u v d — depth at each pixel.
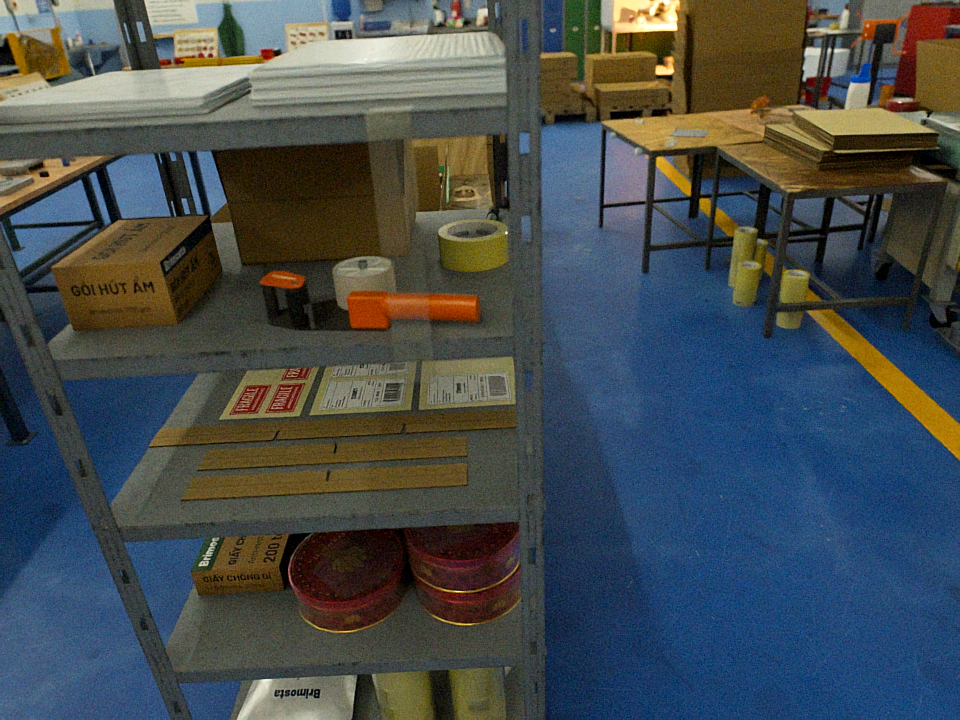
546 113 7.529
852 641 1.680
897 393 2.618
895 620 1.727
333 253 1.123
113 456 2.506
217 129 0.739
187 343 0.887
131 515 1.015
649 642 1.705
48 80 8.320
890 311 3.222
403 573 1.231
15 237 4.622
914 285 2.957
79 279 0.903
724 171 5.353
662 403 2.636
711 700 1.563
